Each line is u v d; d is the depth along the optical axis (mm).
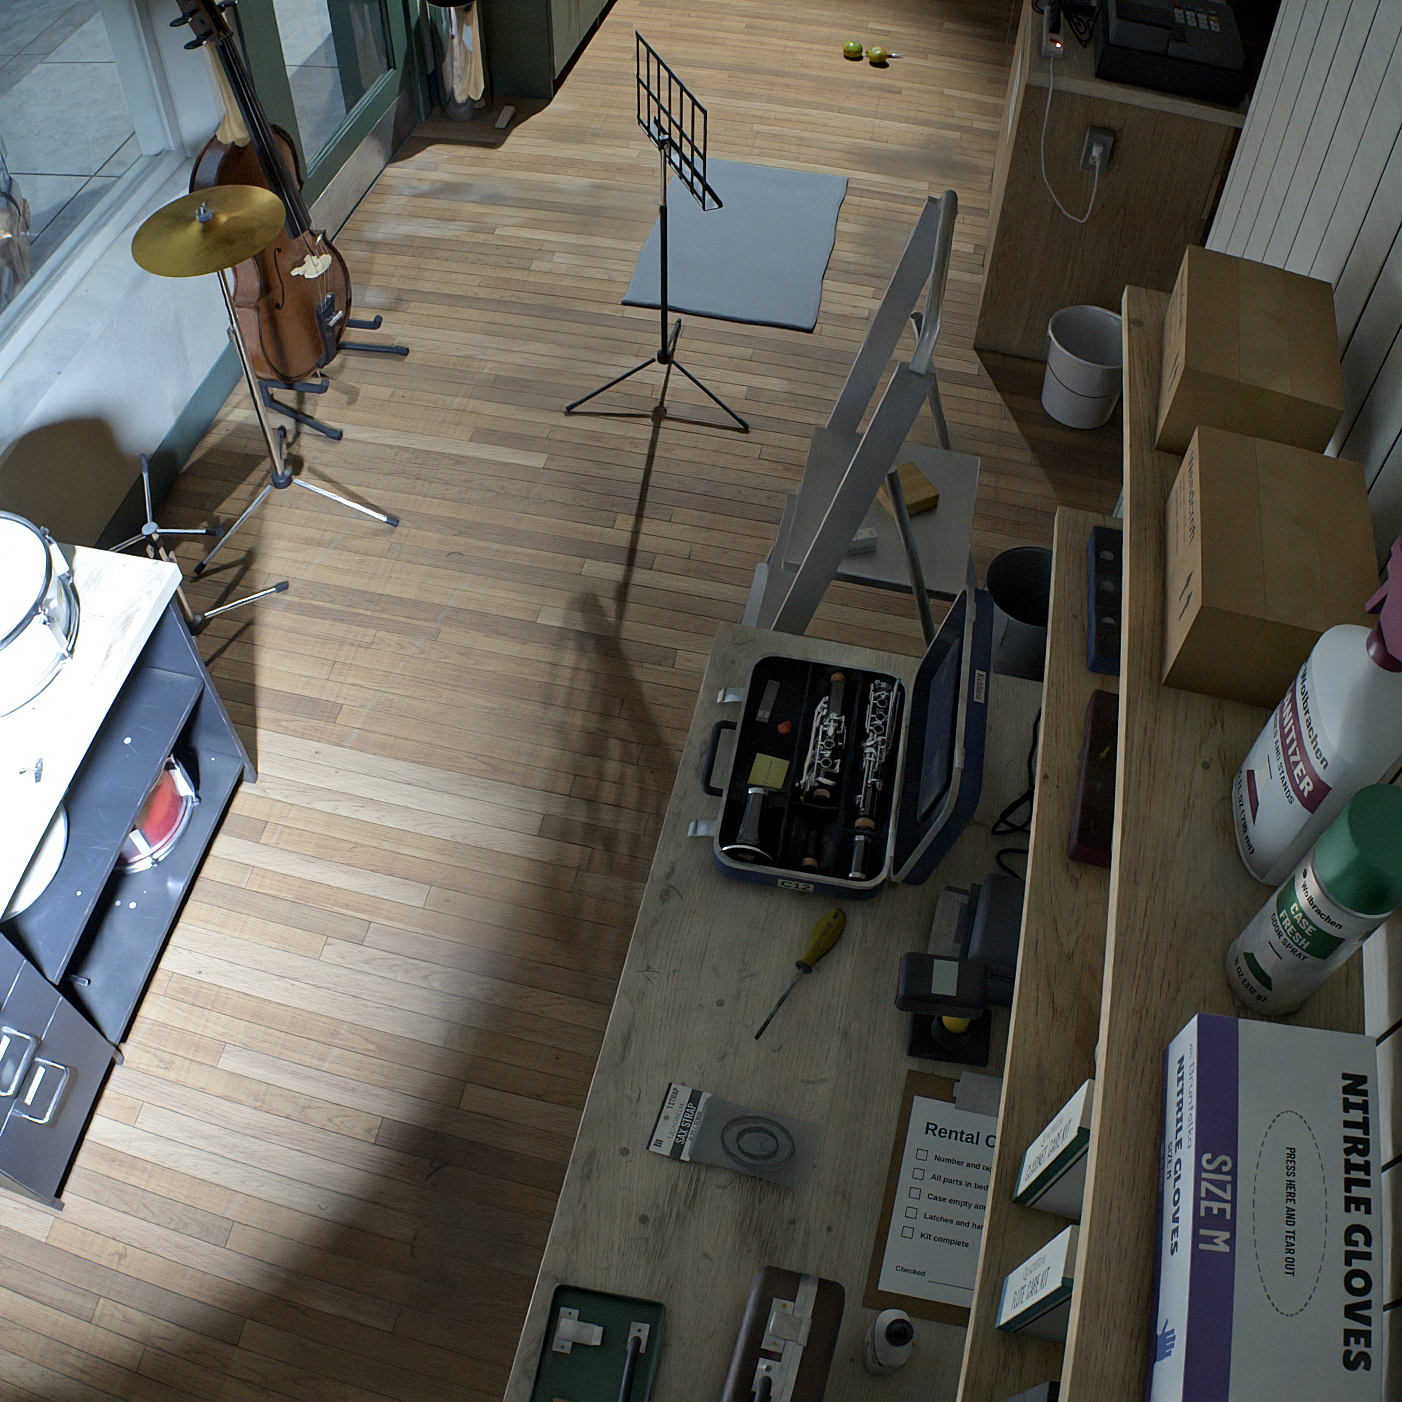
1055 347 3469
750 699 1990
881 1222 1539
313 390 3499
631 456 3526
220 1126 2446
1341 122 1227
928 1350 1447
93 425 3040
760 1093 1642
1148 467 1121
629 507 3414
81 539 3095
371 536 3355
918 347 1685
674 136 4516
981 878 1823
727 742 1956
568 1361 1437
